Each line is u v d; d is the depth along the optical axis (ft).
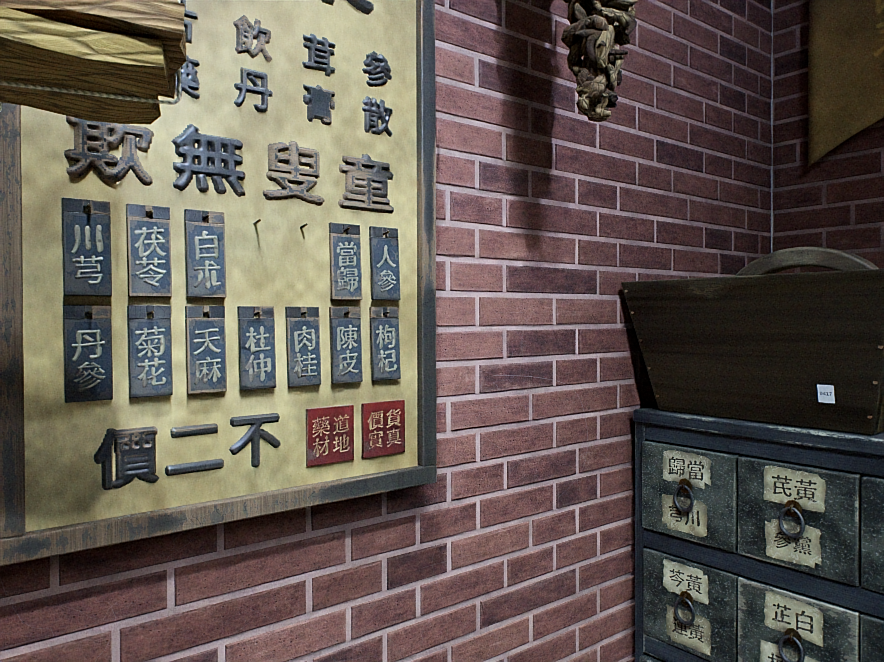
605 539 3.697
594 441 3.647
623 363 3.781
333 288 2.458
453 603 3.045
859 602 2.877
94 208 1.986
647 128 3.905
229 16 2.246
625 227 3.786
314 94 2.425
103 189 2.017
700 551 3.445
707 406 3.452
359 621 2.746
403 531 2.875
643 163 3.894
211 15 2.209
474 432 3.125
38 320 1.918
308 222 2.429
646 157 3.899
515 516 3.279
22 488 1.868
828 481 2.955
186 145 2.151
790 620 3.086
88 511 2.001
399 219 2.669
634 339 3.841
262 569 2.490
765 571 3.188
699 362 3.434
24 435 1.899
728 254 4.456
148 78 1.282
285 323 2.378
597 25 2.516
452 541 3.045
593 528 3.647
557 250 3.446
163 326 2.105
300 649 2.586
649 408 3.773
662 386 3.634
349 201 2.519
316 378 2.418
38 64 1.215
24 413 1.899
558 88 3.442
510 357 3.261
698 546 3.453
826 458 2.989
